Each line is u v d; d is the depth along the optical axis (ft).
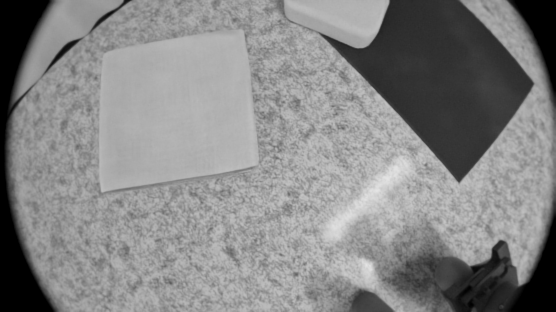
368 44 1.504
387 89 1.471
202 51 1.443
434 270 1.268
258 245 1.289
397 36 1.552
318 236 1.302
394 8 1.600
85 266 1.243
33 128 1.403
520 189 1.364
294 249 1.287
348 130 1.424
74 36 1.509
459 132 1.423
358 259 1.280
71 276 1.227
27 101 1.443
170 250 1.275
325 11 1.400
